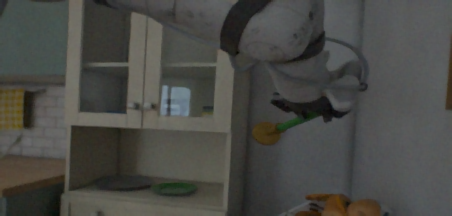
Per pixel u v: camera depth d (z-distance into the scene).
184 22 0.291
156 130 1.559
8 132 1.793
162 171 1.556
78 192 1.254
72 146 1.271
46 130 1.736
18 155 1.782
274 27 0.255
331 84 0.372
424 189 0.622
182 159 1.531
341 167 1.398
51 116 1.727
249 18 0.254
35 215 1.202
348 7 1.378
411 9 0.765
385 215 0.662
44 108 1.738
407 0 0.799
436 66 0.605
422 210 0.625
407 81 0.759
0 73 1.384
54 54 1.320
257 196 1.486
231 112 1.088
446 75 0.562
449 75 0.516
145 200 1.189
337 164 1.402
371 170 1.045
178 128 1.132
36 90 1.676
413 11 0.750
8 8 1.367
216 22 0.272
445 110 0.557
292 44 0.266
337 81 0.405
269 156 1.469
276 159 1.462
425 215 0.610
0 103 1.709
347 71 0.406
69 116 1.232
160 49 1.141
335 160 1.404
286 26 0.256
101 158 1.470
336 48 1.392
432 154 0.597
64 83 1.703
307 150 1.430
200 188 1.395
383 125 0.940
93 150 1.407
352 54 1.378
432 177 0.590
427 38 0.657
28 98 1.758
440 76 0.585
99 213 1.210
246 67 0.345
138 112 1.166
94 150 1.414
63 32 1.308
